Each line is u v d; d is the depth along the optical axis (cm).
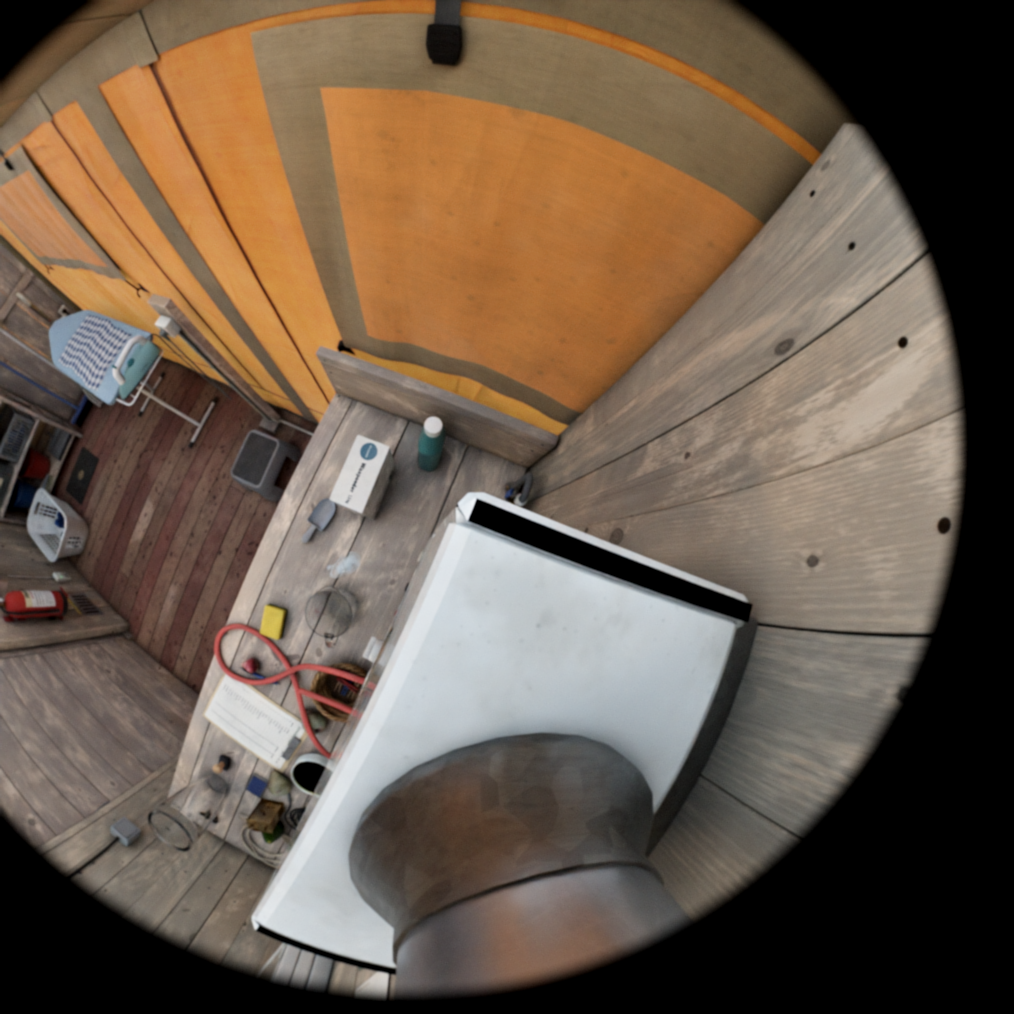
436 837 7.5
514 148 27.6
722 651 11.6
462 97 24.0
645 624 12.4
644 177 23.7
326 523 95.4
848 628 6.6
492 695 11.9
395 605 89.7
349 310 71.2
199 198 51.8
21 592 94.0
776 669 9.8
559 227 34.8
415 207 40.9
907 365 5.6
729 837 5.3
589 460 55.0
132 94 26.8
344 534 95.7
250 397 166.2
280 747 75.4
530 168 29.3
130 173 46.1
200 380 214.3
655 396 38.1
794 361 15.3
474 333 62.7
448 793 9.0
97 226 70.5
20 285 125.7
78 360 121.7
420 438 83.0
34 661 83.2
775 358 17.5
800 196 13.0
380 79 24.0
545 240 37.7
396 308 64.5
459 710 11.7
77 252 88.7
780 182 14.8
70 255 94.2
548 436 78.1
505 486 98.6
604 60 15.2
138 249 78.3
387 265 53.5
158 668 151.1
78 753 61.0
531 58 17.8
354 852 8.3
